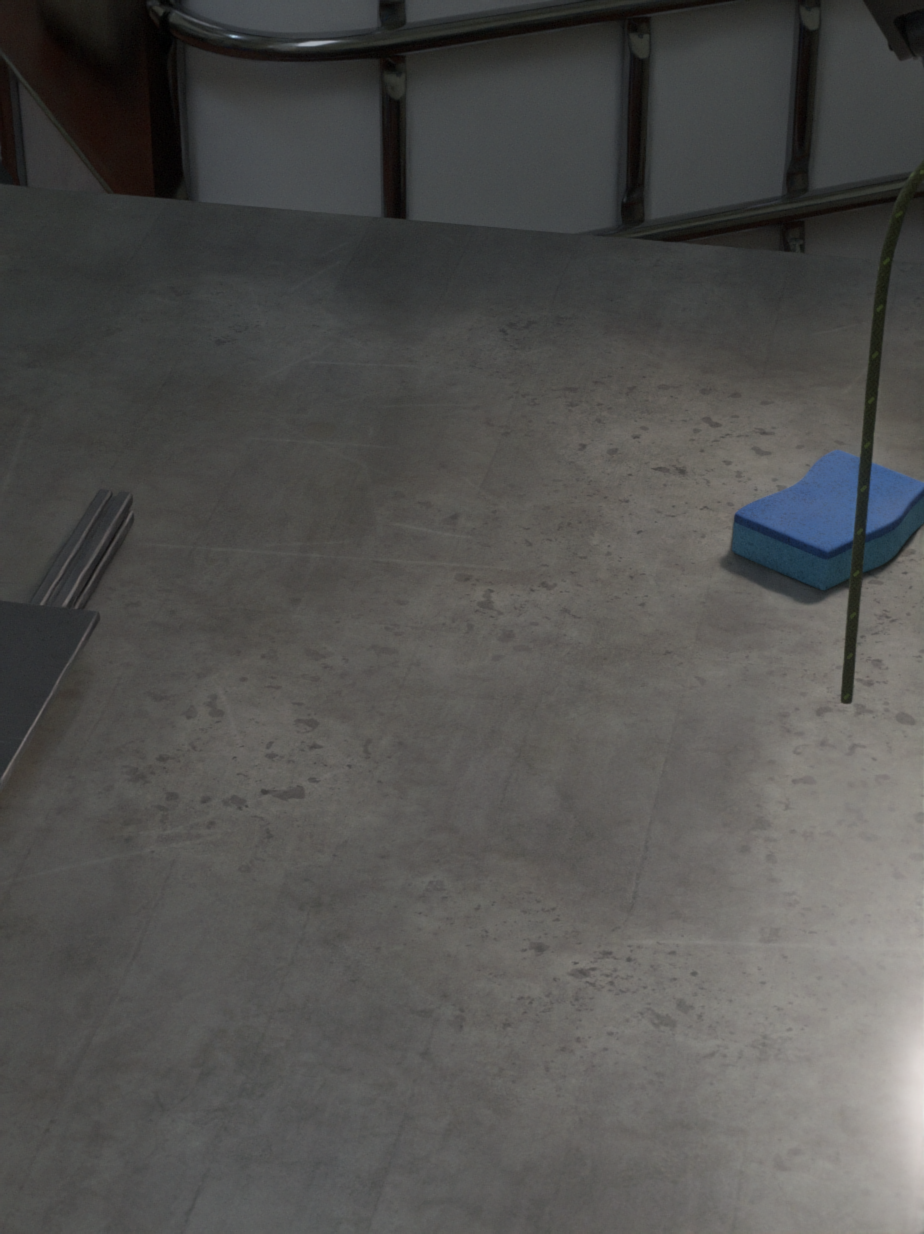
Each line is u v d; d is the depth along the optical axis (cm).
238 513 167.6
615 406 178.5
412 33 230.9
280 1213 119.7
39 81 274.5
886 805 143.6
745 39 247.4
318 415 177.5
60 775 145.8
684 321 188.2
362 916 136.2
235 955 133.8
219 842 141.0
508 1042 128.6
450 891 137.8
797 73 249.2
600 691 152.1
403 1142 123.2
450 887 138.0
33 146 298.0
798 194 254.7
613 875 138.8
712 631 157.0
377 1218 119.4
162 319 188.5
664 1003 130.9
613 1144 123.1
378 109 237.0
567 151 246.0
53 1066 127.3
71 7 257.7
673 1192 120.7
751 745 147.9
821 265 195.2
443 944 134.4
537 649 155.5
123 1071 127.0
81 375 182.0
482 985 131.9
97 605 159.2
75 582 157.4
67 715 150.2
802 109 250.6
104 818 142.7
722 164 252.9
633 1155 122.6
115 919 136.0
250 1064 127.4
